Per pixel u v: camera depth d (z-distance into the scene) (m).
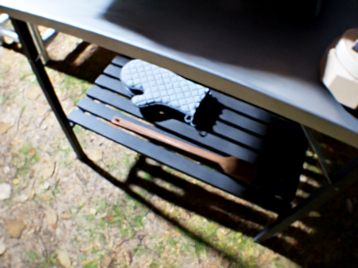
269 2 0.467
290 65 0.386
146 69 0.939
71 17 0.414
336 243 0.946
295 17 0.450
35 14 0.422
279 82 0.367
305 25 0.440
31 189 0.984
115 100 0.933
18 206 0.945
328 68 0.345
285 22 0.439
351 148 1.167
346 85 0.324
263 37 0.413
